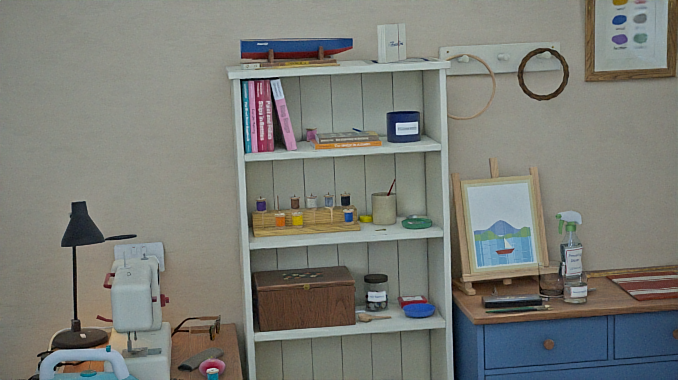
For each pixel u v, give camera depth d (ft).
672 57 12.536
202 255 12.242
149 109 11.938
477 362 11.219
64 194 11.964
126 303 10.210
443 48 12.157
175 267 12.226
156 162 12.030
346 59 12.111
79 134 11.889
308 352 12.441
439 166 11.563
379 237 11.482
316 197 12.191
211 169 12.113
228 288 12.331
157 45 11.848
